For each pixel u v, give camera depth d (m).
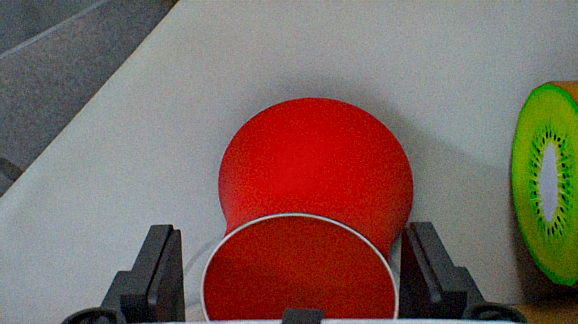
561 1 0.205
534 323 0.225
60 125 1.242
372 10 0.211
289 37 0.217
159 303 0.152
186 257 0.254
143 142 0.236
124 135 0.236
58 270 0.262
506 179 0.230
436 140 0.226
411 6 0.209
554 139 0.193
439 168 0.230
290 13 0.214
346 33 0.214
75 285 0.264
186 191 0.243
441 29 0.211
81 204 0.249
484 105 0.220
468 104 0.220
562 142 0.189
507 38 0.211
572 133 0.183
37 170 0.248
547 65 0.213
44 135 1.254
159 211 0.247
